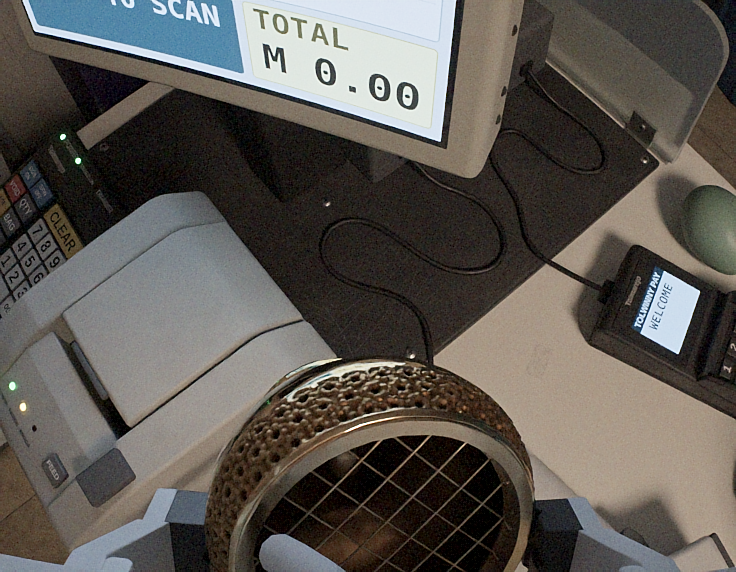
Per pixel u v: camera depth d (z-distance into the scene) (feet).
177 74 1.251
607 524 1.438
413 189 1.890
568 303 1.768
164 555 0.471
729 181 5.488
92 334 1.244
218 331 1.241
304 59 1.083
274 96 1.196
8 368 1.274
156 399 1.190
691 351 1.580
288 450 0.426
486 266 1.787
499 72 0.977
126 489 1.135
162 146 1.999
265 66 1.134
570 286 1.788
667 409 1.638
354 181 1.910
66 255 1.712
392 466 0.594
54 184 1.818
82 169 1.814
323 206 1.883
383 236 1.837
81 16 1.203
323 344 1.309
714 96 5.868
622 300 1.628
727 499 1.530
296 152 1.723
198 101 2.060
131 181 1.956
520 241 1.811
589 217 1.830
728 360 1.565
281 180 1.775
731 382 1.552
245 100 1.238
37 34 1.308
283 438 0.431
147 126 2.034
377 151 1.762
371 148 1.745
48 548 4.548
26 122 3.939
